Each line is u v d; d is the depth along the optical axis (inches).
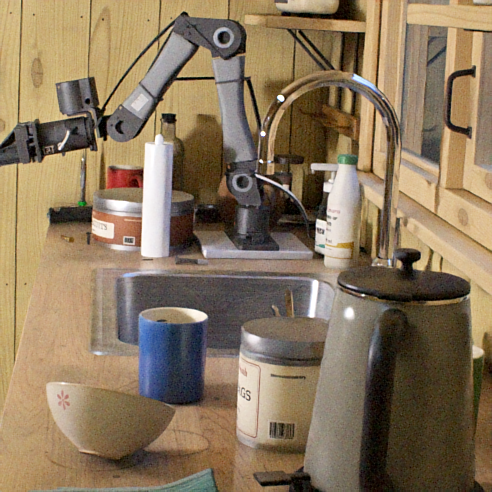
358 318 43.42
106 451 48.80
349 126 100.40
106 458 50.31
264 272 86.55
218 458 51.12
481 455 52.78
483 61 72.42
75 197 113.53
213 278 85.15
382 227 76.19
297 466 50.65
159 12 111.31
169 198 90.31
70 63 111.24
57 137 94.08
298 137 114.65
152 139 113.29
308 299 85.81
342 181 88.57
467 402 44.27
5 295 114.51
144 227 90.51
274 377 51.57
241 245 91.39
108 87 112.00
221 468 50.02
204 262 88.55
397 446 43.10
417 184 81.98
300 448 52.11
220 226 104.34
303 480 45.20
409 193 84.06
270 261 91.12
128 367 63.20
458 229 72.37
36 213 113.42
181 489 45.85
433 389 43.12
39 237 113.85
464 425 44.16
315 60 107.65
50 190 113.17
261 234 93.84
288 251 91.95
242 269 87.92
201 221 105.26
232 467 50.19
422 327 42.83
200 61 112.43
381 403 40.44
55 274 83.41
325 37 113.20
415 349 42.85
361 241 98.32
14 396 57.60
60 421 48.82
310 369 51.56
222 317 85.54
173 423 55.13
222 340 85.73
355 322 43.50
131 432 48.27
